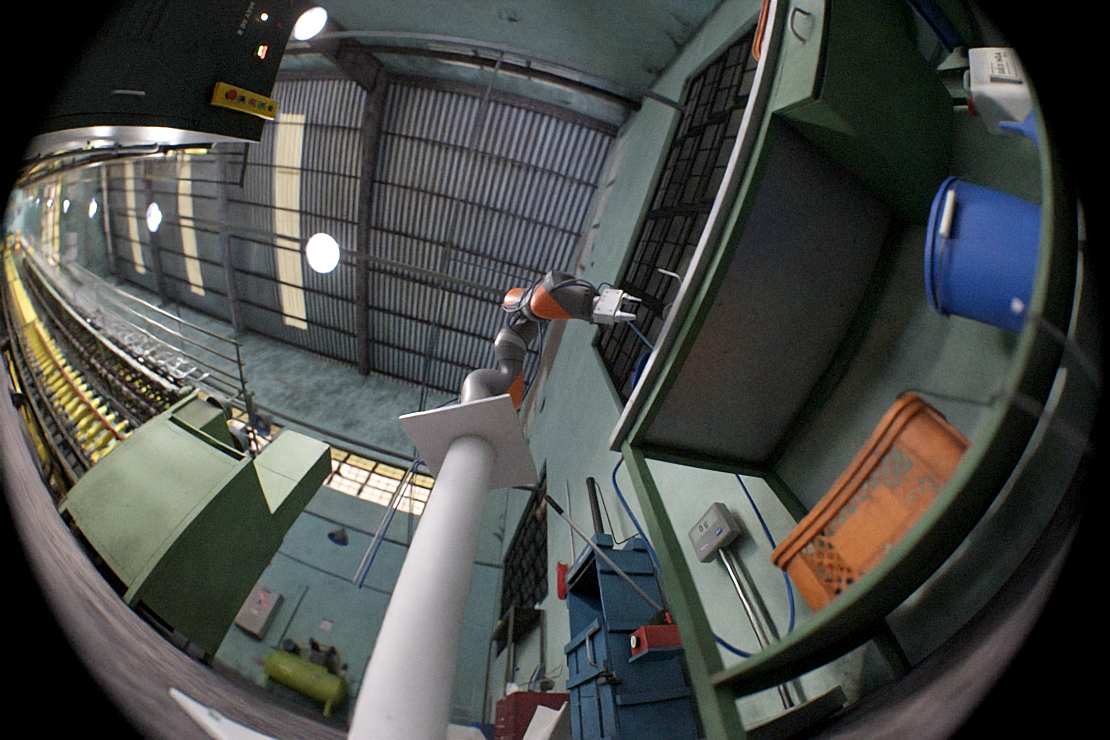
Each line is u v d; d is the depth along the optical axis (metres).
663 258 2.698
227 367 8.219
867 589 0.168
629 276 3.500
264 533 1.453
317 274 9.075
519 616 2.665
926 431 0.246
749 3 1.392
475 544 0.556
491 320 9.799
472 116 6.641
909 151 0.354
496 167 7.375
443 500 0.595
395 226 8.248
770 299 0.680
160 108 0.353
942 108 0.276
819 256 0.631
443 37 2.168
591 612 1.364
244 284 9.239
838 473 0.680
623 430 0.831
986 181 0.256
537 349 10.322
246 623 2.794
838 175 0.545
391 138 6.911
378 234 8.333
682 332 0.695
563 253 8.561
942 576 0.264
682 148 2.622
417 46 4.462
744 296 0.678
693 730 0.589
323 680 2.535
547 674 1.883
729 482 1.121
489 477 0.740
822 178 0.553
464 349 10.441
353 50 4.069
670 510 1.438
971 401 0.174
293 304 9.680
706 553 0.981
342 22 3.388
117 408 1.387
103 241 7.183
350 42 4.078
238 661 2.245
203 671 0.389
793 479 0.834
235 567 1.133
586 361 3.990
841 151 0.452
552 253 8.532
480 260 8.716
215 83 0.495
